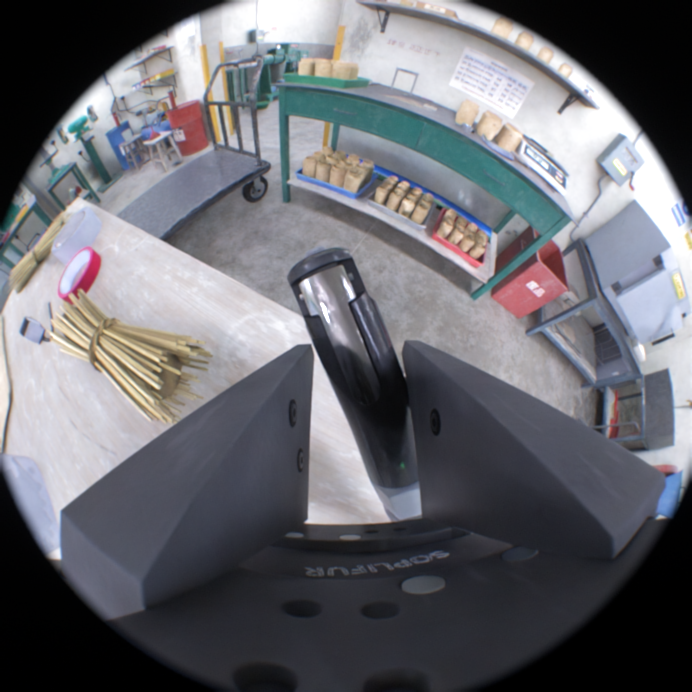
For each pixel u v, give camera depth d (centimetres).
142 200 80.2
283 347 19.8
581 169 54.2
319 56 209.7
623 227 49.2
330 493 16.6
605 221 65.1
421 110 53.3
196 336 18.7
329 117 64.7
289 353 8.2
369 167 106.4
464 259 110.8
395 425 8.6
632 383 94.4
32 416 9.4
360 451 9.7
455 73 50.0
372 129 64.7
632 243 43.9
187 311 19.2
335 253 7.6
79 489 10.0
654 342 45.3
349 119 63.3
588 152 42.3
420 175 127.1
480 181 64.4
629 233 45.2
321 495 16.5
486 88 50.0
